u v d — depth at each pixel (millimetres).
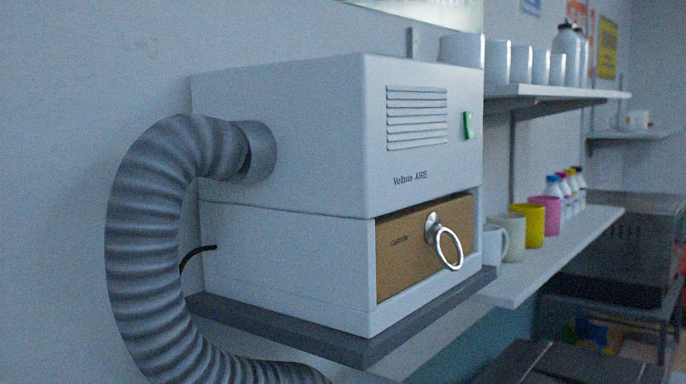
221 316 660
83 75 585
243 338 806
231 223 669
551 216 1289
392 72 553
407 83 579
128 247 480
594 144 2491
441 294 688
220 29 730
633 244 1759
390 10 1058
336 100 538
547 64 1234
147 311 488
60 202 575
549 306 2156
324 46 909
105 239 494
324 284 585
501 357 1485
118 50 615
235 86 628
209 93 659
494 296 902
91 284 609
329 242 571
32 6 539
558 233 1306
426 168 628
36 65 546
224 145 543
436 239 635
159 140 500
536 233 1188
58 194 572
